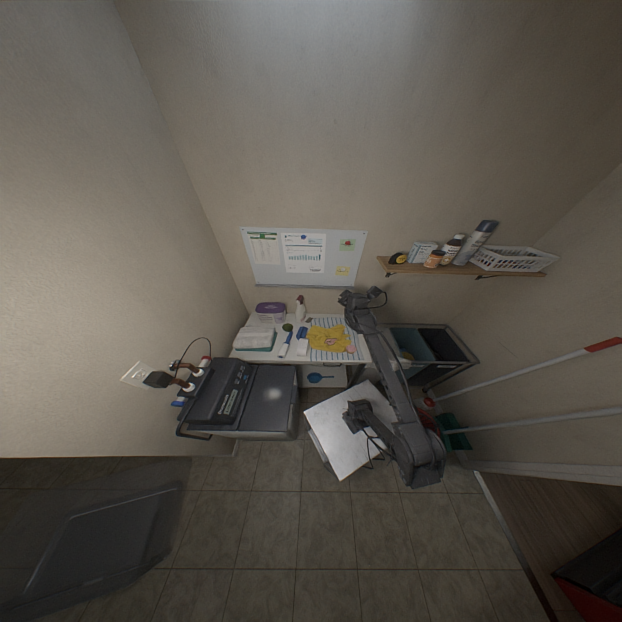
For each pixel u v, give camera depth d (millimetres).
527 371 857
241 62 496
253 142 623
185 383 651
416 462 357
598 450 678
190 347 755
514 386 969
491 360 1100
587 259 728
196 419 643
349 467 694
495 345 1080
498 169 675
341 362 1027
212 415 659
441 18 443
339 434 782
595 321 699
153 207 558
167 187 605
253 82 522
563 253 800
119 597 833
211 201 771
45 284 343
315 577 890
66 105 360
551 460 807
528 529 1035
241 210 799
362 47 476
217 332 960
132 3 432
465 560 944
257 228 851
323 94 538
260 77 515
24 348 322
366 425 705
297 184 719
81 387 404
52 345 356
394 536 1000
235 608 821
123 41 455
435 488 1161
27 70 311
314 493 1126
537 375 872
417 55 484
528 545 989
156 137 557
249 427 743
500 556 957
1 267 295
